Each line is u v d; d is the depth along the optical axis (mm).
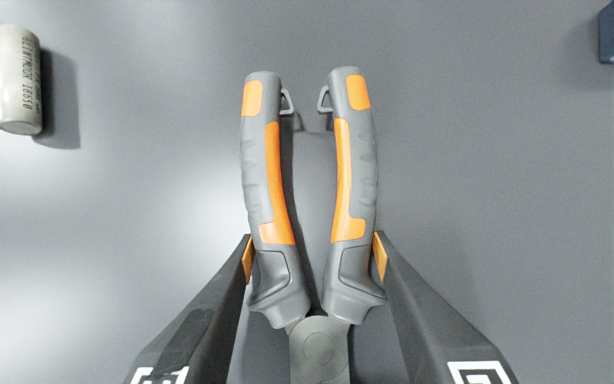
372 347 130
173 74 168
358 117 131
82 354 133
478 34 168
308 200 148
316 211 146
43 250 146
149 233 146
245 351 132
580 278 135
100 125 162
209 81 166
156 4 181
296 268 120
